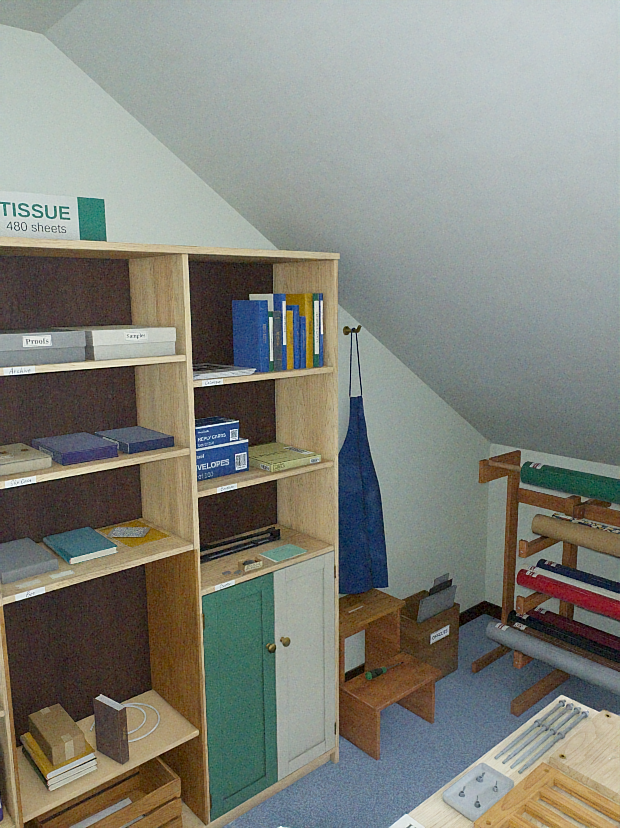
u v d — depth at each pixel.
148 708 2.274
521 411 3.026
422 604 2.996
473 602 3.753
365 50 1.441
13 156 1.891
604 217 1.604
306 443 2.502
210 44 1.637
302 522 2.578
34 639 2.093
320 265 2.327
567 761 1.308
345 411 2.894
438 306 2.414
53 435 2.053
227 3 1.487
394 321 2.705
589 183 1.521
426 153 1.667
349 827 2.293
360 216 2.075
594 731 1.397
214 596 2.115
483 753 2.657
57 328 1.947
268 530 2.505
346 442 2.823
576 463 3.303
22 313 1.948
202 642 2.106
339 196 2.020
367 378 2.960
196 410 2.381
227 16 1.524
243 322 2.223
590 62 1.234
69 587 2.148
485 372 2.789
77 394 2.087
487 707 2.953
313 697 2.486
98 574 1.847
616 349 2.155
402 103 1.541
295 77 1.615
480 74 1.368
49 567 1.840
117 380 2.169
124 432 2.078
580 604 2.744
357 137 1.725
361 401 2.857
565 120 1.384
